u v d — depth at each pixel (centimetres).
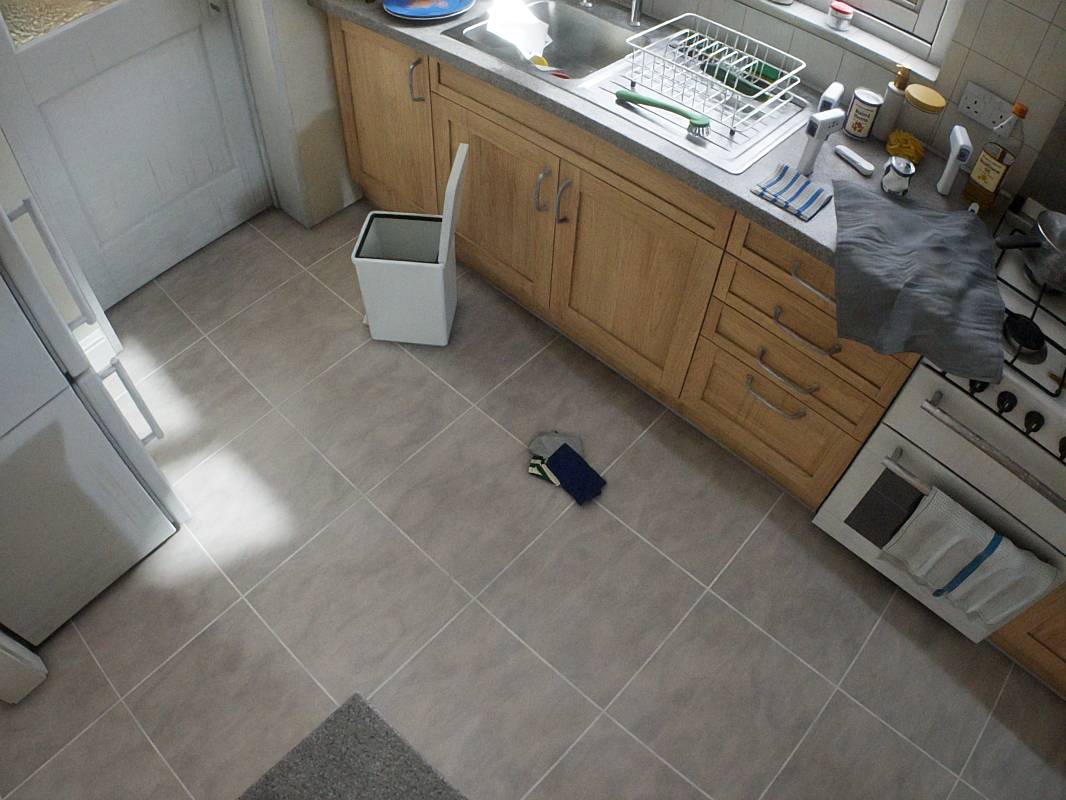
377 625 179.0
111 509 162.5
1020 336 126.9
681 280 179.1
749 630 181.8
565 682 172.4
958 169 146.5
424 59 193.2
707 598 187.2
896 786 155.2
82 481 150.1
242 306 243.9
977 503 144.7
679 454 214.6
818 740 163.5
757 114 167.1
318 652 173.5
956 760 158.3
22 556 144.7
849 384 158.7
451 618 181.3
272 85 221.3
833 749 162.0
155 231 239.7
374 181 254.1
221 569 185.2
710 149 155.8
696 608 185.4
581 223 192.5
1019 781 153.3
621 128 158.3
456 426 217.4
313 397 221.5
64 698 158.1
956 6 143.9
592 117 160.5
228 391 221.5
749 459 211.3
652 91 170.5
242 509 196.7
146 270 245.9
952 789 153.5
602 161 172.9
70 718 155.1
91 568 166.5
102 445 150.0
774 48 166.0
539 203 198.2
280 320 240.5
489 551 193.3
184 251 255.5
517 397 224.9
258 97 233.6
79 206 208.8
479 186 214.0
